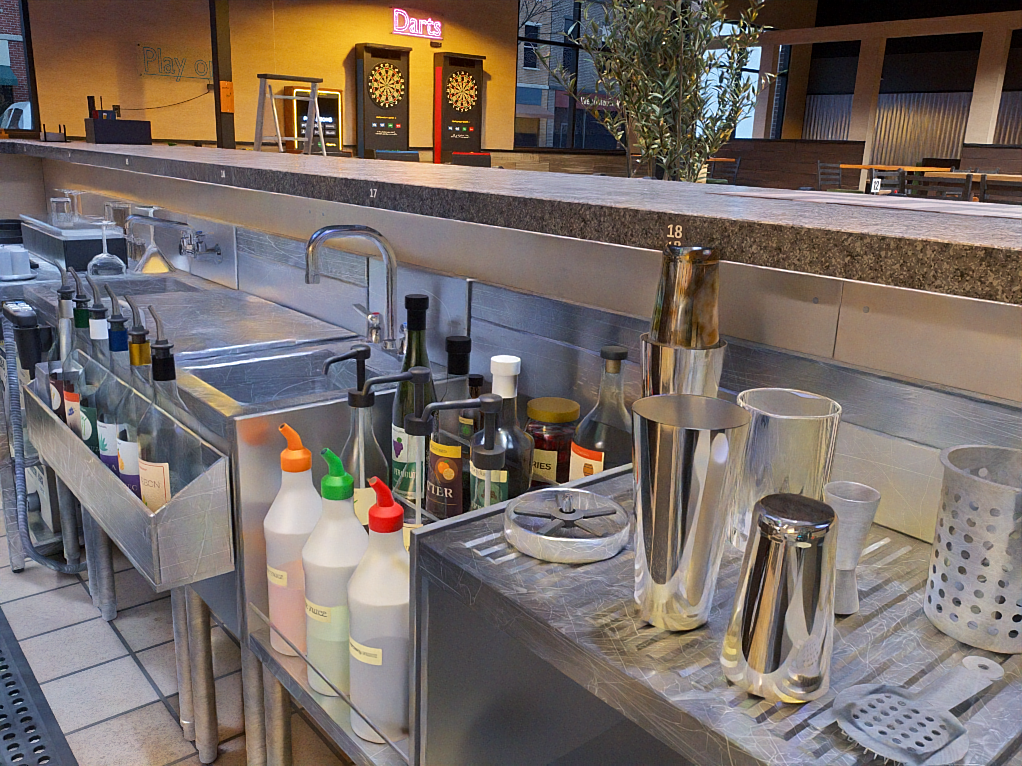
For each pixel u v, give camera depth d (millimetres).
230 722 1719
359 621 1006
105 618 2054
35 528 2373
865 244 803
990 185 5941
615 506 879
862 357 928
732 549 846
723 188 1603
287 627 1198
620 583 772
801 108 15783
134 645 1964
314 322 1774
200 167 2010
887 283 792
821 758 558
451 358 1181
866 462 912
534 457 1191
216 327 1664
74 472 1461
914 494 877
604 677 662
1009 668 659
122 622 2053
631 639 679
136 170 2363
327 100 9584
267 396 1521
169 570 1186
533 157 11952
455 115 10742
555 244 1271
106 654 1926
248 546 1232
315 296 1817
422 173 1785
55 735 1656
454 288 1432
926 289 766
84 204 3071
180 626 1589
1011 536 810
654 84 3298
